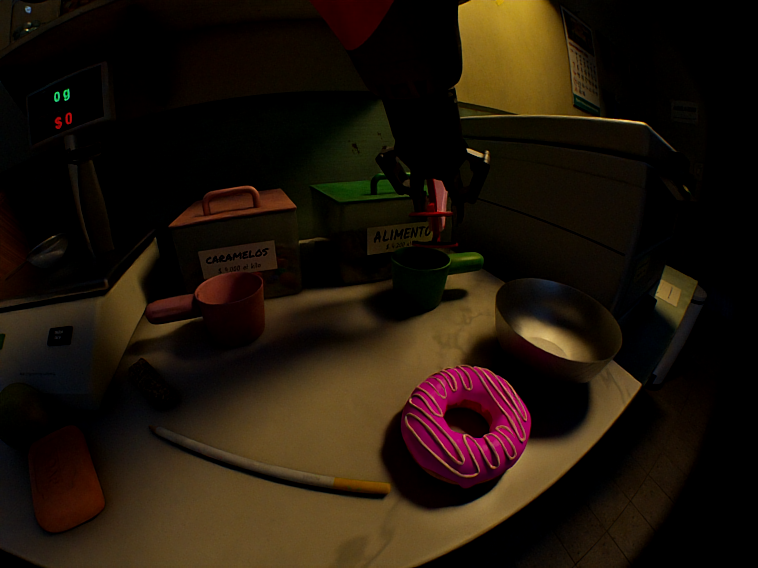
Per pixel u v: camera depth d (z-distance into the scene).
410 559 0.094
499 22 0.478
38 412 0.155
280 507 0.141
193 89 0.487
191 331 0.342
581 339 0.194
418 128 0.219
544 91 0.575
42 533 0.085
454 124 0.213
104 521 0.113
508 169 0.398
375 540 0.111
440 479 0.133
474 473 0.117
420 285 0.317
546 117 0.281
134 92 0.462
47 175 0.479
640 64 0.521
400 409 0.207
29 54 0.255
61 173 0.487
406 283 0.327
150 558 0.096
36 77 0.345
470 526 0.102
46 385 0.188
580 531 0.328
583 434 0.122
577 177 0.256
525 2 0.441
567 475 0.542
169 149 0.526
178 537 0.115
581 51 0.505
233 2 0.348
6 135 0.406
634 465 0.383
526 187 0.365
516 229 0.409
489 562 0.404
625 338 0.279
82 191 0.295
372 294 0.388
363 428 0.196
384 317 0.334
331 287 0.420
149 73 0.402
